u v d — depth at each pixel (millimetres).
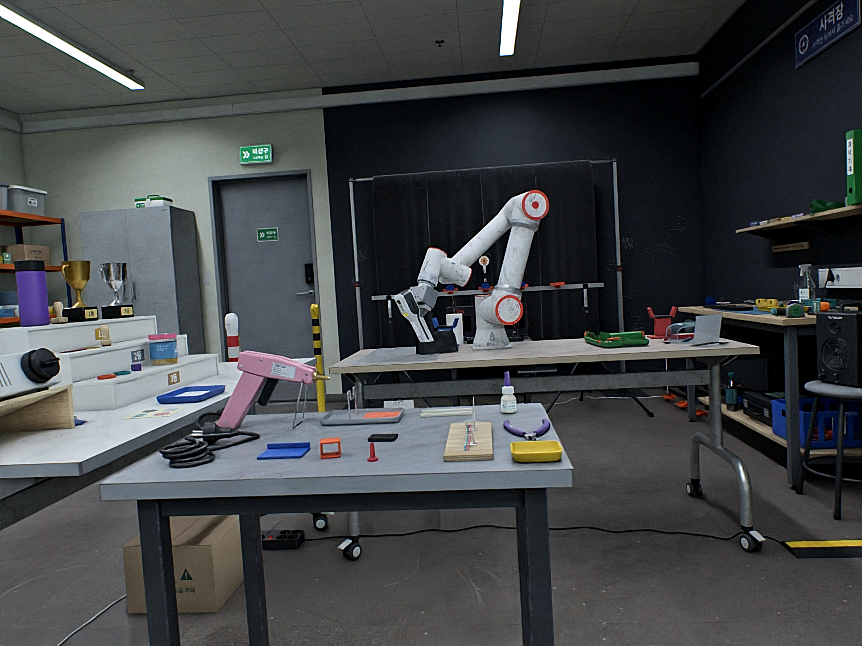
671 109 5076
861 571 1927
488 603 1867
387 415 1165
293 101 5291
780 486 2714
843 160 3096
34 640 1811
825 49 3201
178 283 5119
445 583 2009
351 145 5321
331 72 4965
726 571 1978
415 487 806
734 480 2826
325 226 5384
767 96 3859
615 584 1937
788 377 2631
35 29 3789
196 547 1903
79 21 3823
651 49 4877
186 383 1942
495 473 796
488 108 5202
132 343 1843
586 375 2389
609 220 5174
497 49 4686
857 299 3043
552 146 5176
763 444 3374
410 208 5056
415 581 2035
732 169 4447
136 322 2064
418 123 5260
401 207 5084
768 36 3804
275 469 864
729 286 4616
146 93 5201
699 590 1870
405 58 4758
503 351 2359
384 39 4374
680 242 5135
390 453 912
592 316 5001
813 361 3485
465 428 1005
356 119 5303
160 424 1334
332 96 5260
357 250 5373
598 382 2386
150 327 2148
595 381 2387
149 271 5077
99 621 1898
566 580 1981
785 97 3637
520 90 5155
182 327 5146
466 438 939
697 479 2626
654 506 2568
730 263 4575
